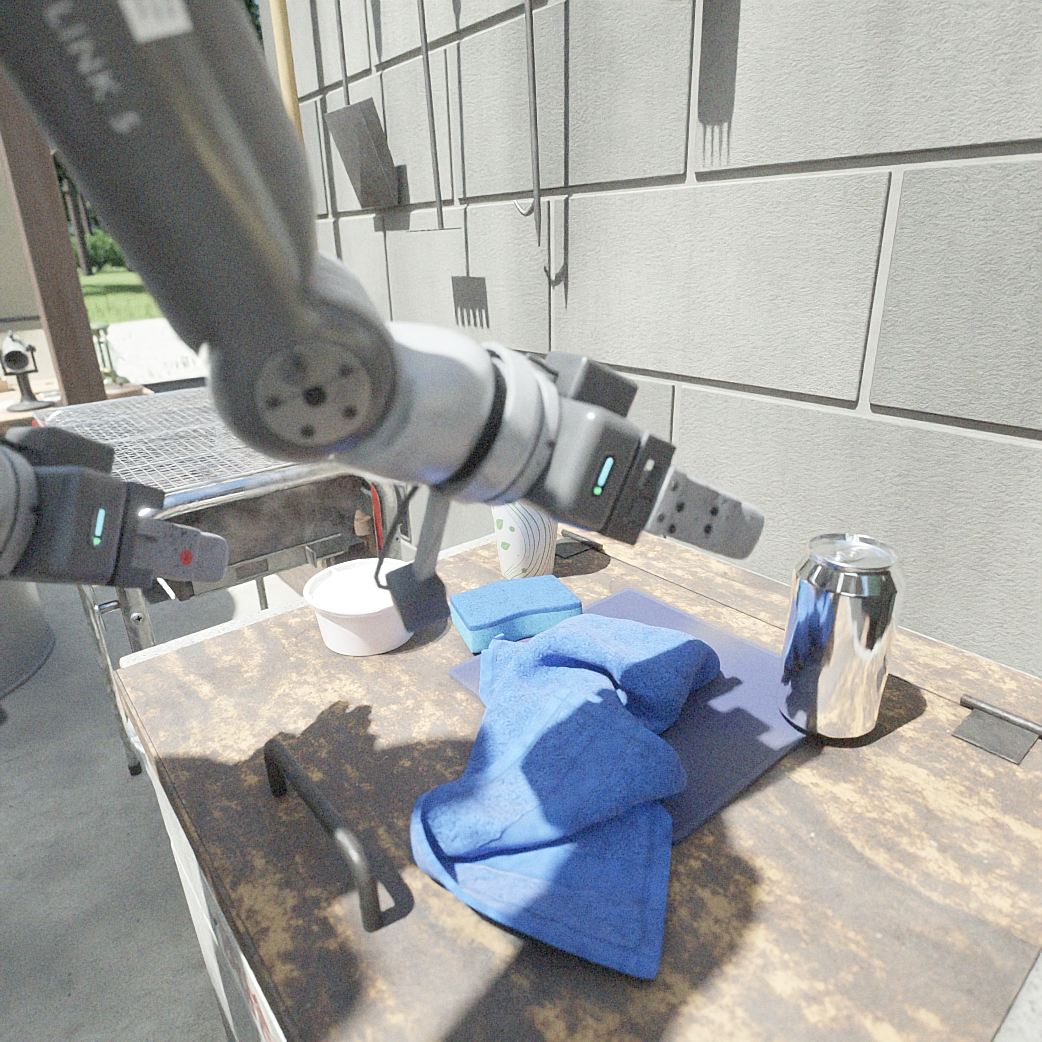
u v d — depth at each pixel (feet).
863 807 1.335
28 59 0.537
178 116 0.575
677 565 2.361
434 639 1.950
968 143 1.608
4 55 0.544
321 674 1.803
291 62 3.660
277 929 1.124
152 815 3.983
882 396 1.910
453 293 3.331
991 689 1.673
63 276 6.867
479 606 1.925
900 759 1.454
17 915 3.378
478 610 1.902
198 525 2.401
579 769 1.335
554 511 0.918
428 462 0.861
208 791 1.418
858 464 2.011
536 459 0.933
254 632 2.008
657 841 1.246
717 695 1.659
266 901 1.173
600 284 2.601
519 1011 0.994
